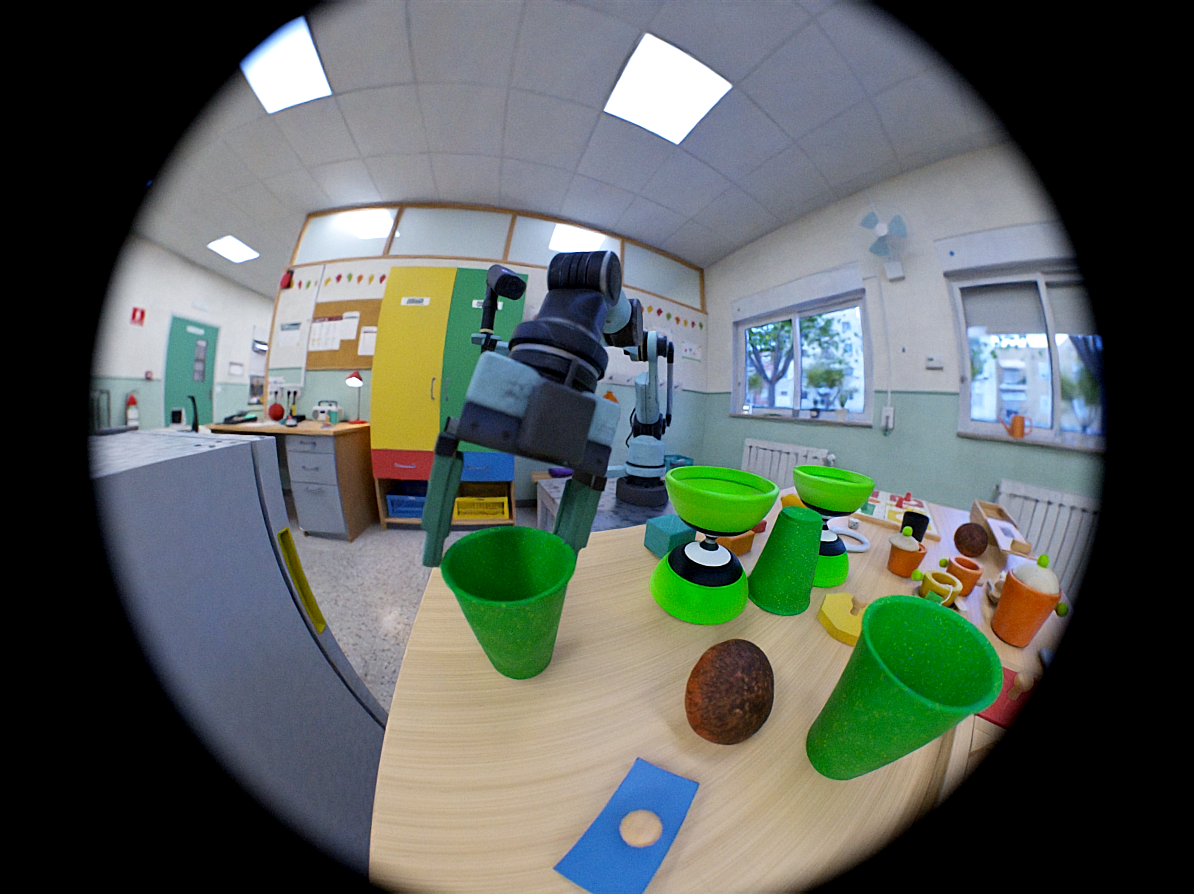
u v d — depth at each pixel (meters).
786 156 0.807
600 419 0.152
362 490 1.215
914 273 0.630
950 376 0.548
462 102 0.593
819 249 1.256
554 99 0.691
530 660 0.112
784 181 1.027
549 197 1.628
